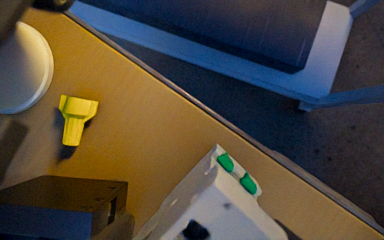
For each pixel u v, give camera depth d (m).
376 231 0.182
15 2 0.063
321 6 0.728
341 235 0.181
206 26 0.734
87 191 0.157
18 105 0.182
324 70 0.823
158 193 0.185
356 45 1.041
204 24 0.734
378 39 1.040
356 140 1.029
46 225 0.126
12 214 0.126
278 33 0.729
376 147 1.026
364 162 1.025
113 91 0.188
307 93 0.821
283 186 0.183
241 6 0.733
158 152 0.186
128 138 0.187
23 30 0.173
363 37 1.042
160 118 0.187
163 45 0.837
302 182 0.183
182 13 0.737
